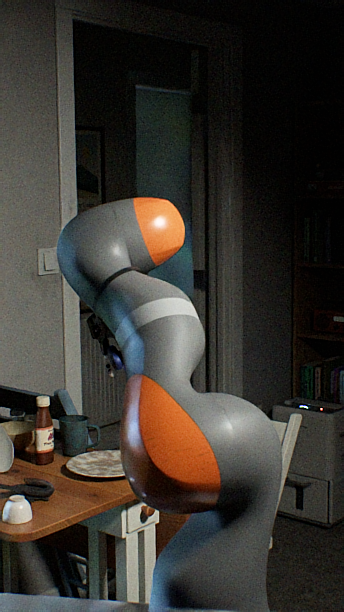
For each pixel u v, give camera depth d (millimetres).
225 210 3596
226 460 1224
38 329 2847
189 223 5827
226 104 3537
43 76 2783
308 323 4054
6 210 2711
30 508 1864
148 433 1230
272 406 3940
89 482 2093
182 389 1275
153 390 1272
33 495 1964
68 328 2929
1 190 2691
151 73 4909
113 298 1404
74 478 2123
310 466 3712
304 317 4023
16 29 2688
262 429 1272
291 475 3779
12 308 2758
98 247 1449
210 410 1252
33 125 2767
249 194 3683
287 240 3932
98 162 4655
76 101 4514
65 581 2926
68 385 2949
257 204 3733
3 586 2817
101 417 4719
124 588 2118
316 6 3968
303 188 3934
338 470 3698
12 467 2213
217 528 1293
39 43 2761
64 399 2361
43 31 2769
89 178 4613
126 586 2112
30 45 2734
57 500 1975
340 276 4112
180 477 1205
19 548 2856
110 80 4688
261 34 3662
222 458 1222
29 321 2815
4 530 1806
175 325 1352
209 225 3664
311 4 3935
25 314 2800
